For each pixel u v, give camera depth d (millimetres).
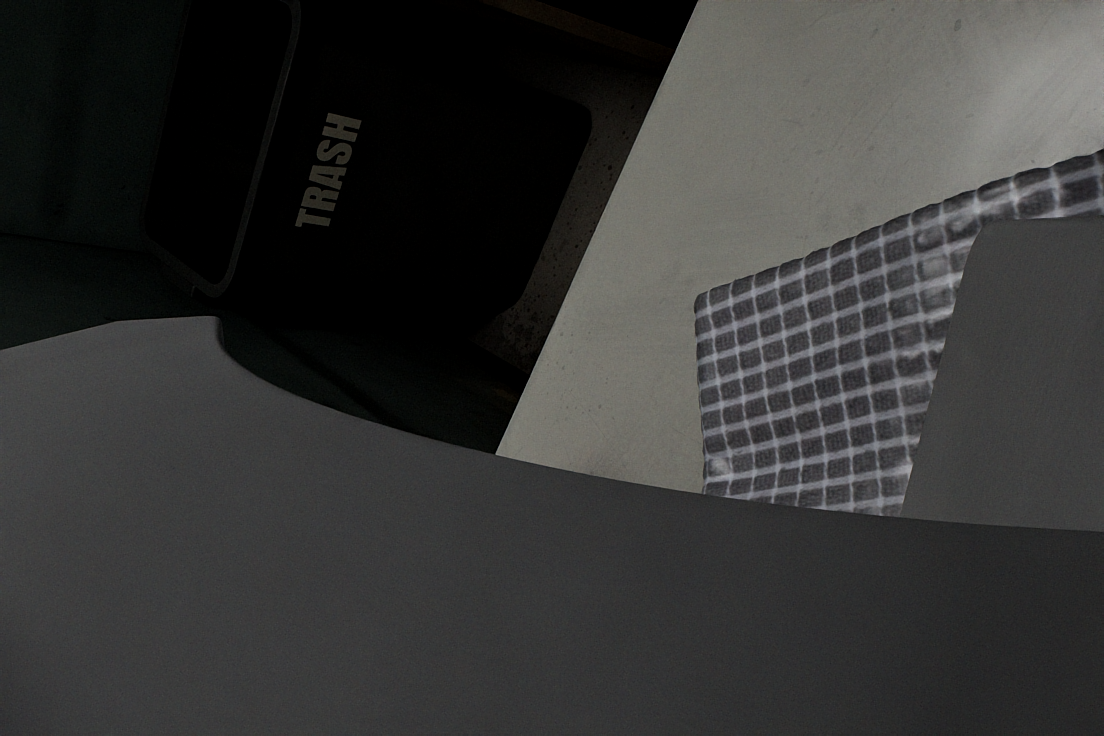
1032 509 70
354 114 1244
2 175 1470
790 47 477
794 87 476
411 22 1608
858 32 450
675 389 535
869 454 390
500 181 1411
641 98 1365
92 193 1543
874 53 445
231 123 1480
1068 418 66
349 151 1269
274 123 1188
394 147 1298
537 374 619
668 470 540
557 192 1473
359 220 1337
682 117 528
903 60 435
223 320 1395
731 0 503
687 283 528
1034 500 70
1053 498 68
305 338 1419
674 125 532
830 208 463
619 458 567
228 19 1395
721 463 453
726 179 507
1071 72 383
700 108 519
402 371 1391
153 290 1445
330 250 1343
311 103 1208
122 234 1602
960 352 85
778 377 425
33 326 1166
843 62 456
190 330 60
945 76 421
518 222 1470
